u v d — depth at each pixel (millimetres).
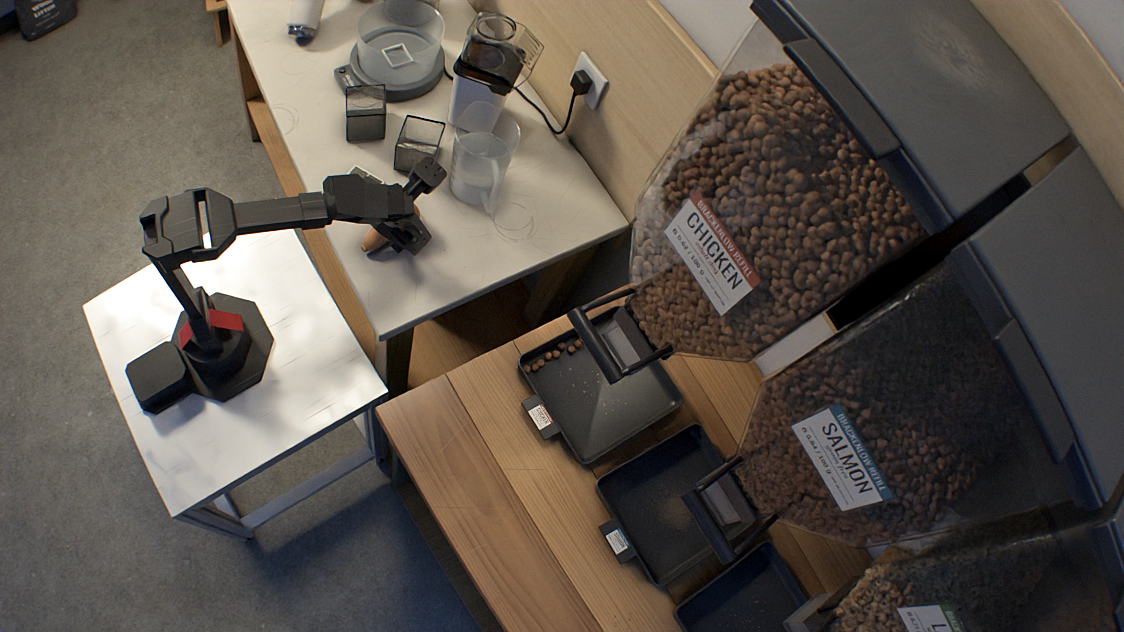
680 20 973
